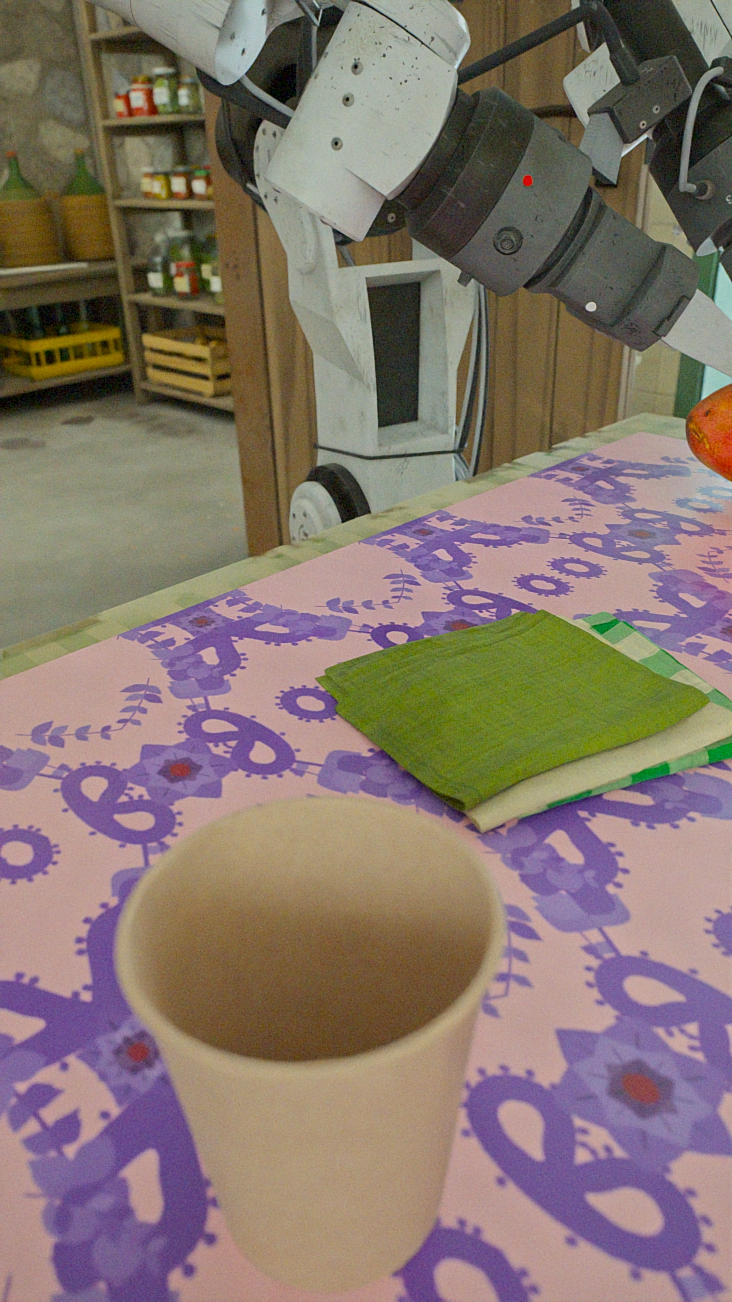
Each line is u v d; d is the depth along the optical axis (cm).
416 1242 22.0
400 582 56.1
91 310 465.4
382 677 44.8
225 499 304.8
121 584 247.7
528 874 33.6
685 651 47.6
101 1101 26.1
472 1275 21.8
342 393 94.2
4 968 30.5
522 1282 21.6
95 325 444.2
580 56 139.7
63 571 256.7
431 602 53.6
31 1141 25.1
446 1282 21.7
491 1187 23.6
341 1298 21.5
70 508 302.0
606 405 157.3
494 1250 22.3
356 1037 25.7
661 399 282.8
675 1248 22.2
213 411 407.1
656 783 38.0
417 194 52.4
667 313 53.3
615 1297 21.3
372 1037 25.6
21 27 404.5
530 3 142.3
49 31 412.2
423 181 51.6
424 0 47.2
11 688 46.5
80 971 30.3
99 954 30.9
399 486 95.9
